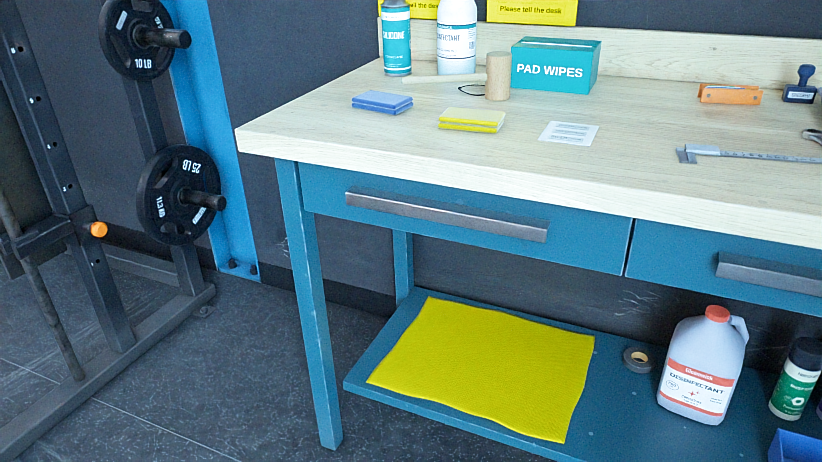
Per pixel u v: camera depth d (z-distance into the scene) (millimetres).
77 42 1972
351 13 1483
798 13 1088
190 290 2006
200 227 1913
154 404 1645
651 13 1193
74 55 2010
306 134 992
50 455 1498
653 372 1439
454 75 1113
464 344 1550
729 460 1208
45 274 2260
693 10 1159
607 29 1222
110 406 1642
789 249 774
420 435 1522
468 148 914
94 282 1630
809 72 1032
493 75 1102
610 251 888
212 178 1924
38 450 1513
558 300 1634
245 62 1705
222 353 1827
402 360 1502
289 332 1908
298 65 1630
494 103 1114
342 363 1771
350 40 1522
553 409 1342
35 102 1378
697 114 1025
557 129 972
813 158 833
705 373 1230
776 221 712
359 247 1866
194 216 1880
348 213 1081
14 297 2129
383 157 919
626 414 1325
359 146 935
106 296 1672
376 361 1504
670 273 863
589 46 1144
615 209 794
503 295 1709
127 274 2243
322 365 1334
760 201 728
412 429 1540
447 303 1711
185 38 1513
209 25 1697
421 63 1410
